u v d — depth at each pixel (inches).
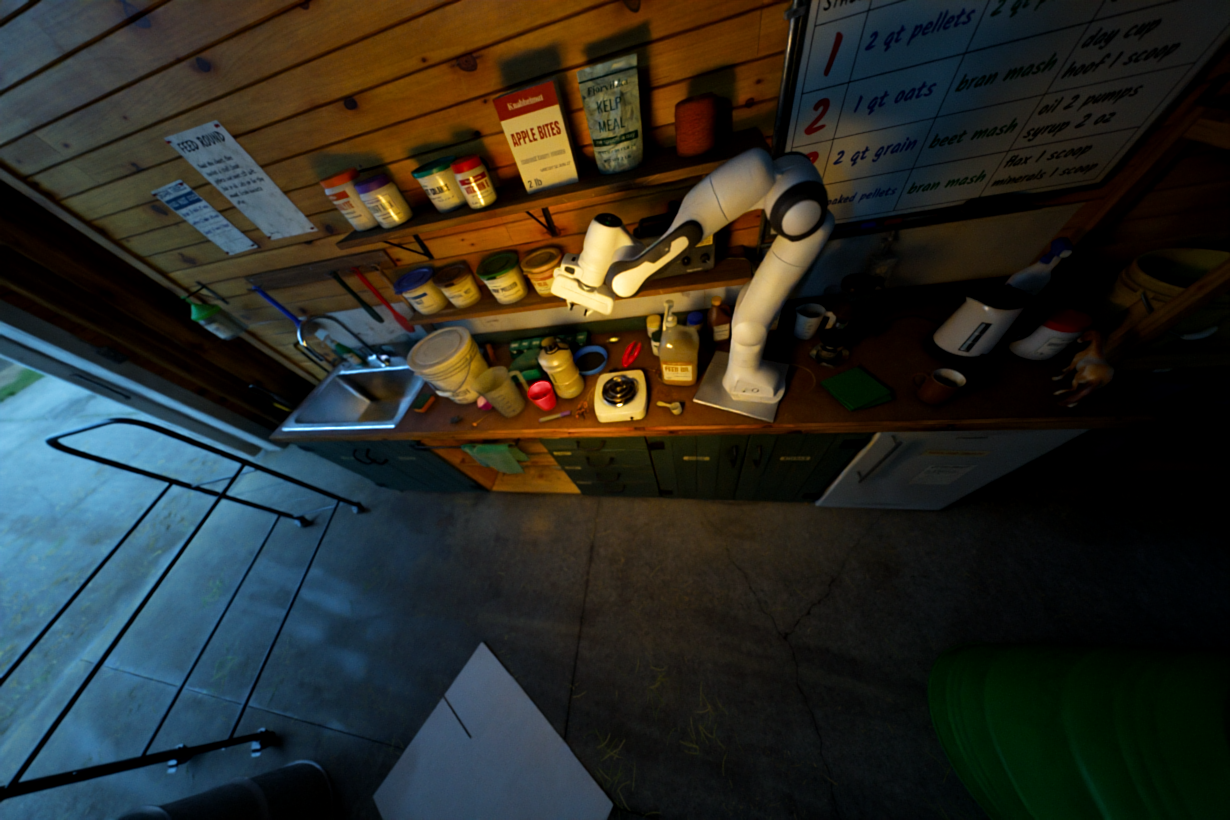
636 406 45.81
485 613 66.79
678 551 66.27
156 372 89.93
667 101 34.34
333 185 39.03
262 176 45.22
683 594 61.29
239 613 79.02
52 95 40.08
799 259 28.34
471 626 65.81
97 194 50.35
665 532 69.22
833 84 31.66
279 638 72.90
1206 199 36.12
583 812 46.66
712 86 33.04
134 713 69.41
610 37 31.05
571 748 51.33
